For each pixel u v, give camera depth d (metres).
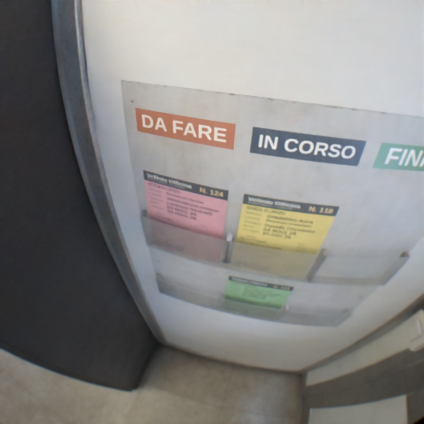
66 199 0.378
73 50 0.325
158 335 0.820
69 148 0.386
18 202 0.273
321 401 0.407
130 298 0.617
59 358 0.270
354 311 0.370
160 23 0.282
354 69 0.231
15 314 0.215
